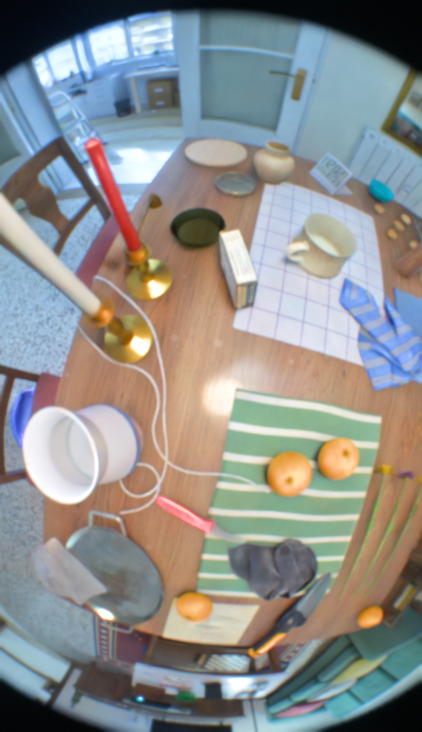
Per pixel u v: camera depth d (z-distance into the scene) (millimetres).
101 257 757
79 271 756
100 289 425
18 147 670
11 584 911
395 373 397
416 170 546
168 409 397
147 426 393
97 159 146
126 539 359
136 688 392
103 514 347
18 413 892
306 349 413
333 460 329
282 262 435
